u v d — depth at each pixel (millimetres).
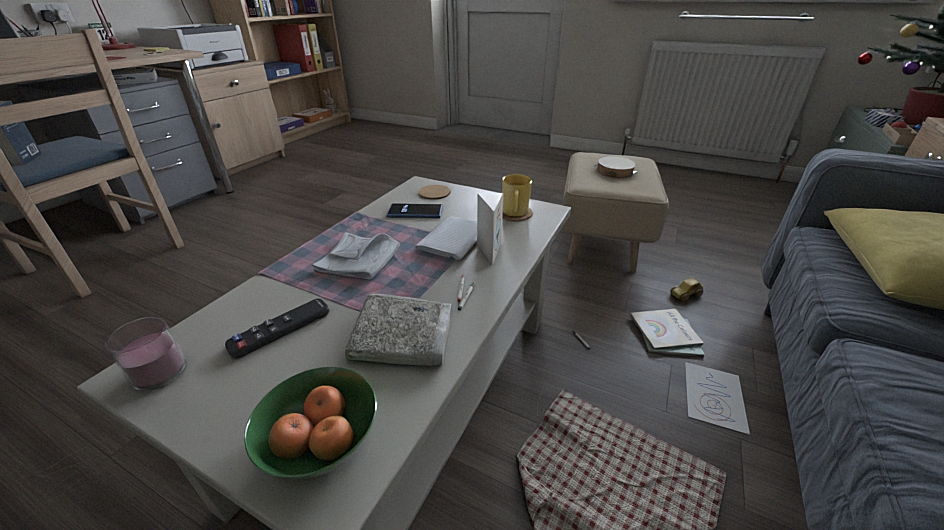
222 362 706
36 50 1287
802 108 2291
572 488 959
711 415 1124
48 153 1584
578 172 1681
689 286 1522
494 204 1219
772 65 2182
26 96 1942
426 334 719
